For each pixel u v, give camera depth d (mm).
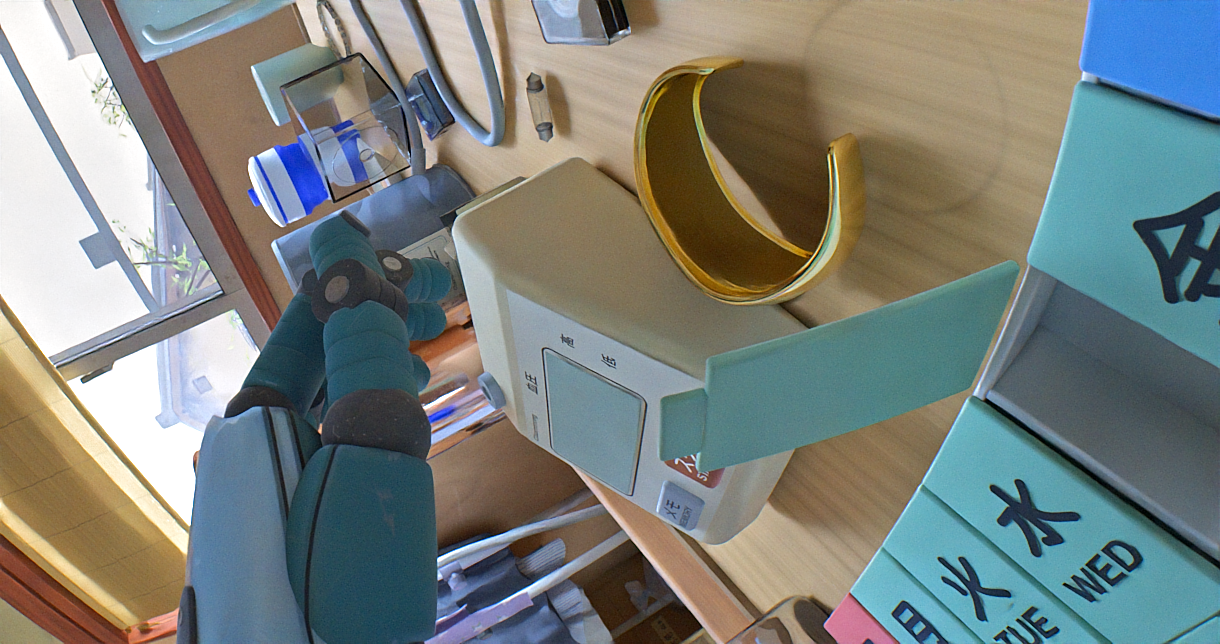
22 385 1061
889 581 102
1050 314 73
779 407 82
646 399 179
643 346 169
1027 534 62
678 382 162
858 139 116
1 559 1136
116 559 1259
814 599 175
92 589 1272
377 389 100
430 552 82
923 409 113
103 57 958
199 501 95
